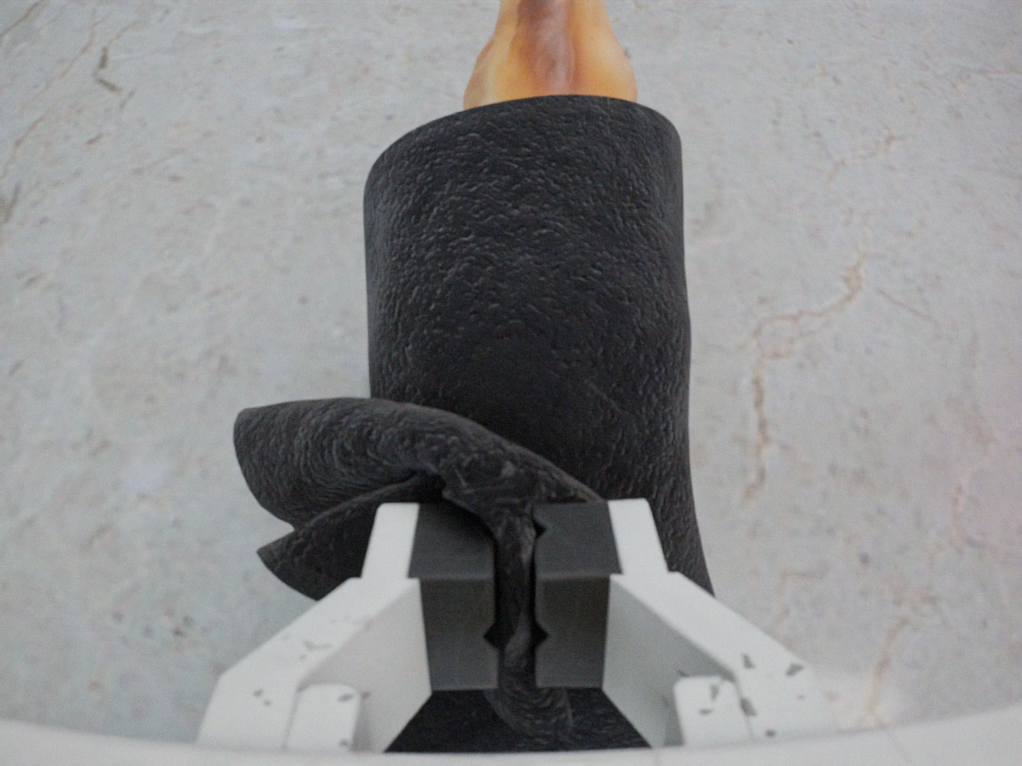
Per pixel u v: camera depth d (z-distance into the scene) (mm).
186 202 283
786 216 301
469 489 91
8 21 328
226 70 316
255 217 282
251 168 292
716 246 291
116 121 300
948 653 228
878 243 299
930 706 220
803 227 299
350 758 53
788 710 64
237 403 249
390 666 82
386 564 86
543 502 100
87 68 314
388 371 127
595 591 85
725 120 322
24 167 287
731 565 237
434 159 133
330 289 270
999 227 311
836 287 287
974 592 237
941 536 246
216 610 219
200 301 264
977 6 392
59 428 239
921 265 297
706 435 256
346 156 297
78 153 291
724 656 70
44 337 253
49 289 262
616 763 52
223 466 239
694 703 65
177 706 206
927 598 236
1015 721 51
